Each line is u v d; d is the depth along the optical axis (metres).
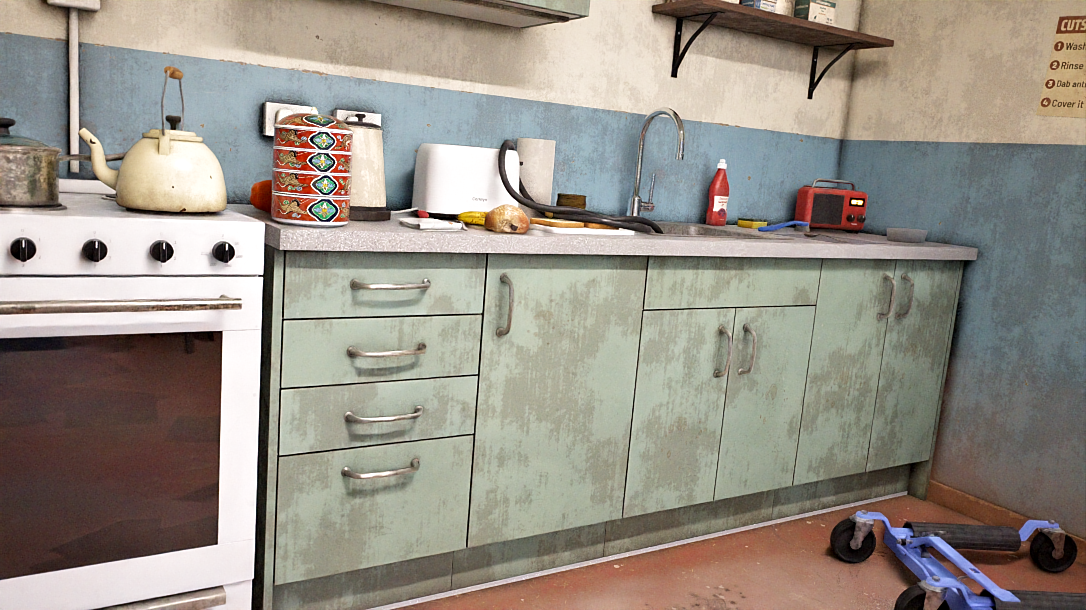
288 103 2.172
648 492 2.288
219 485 1.624
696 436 2.347
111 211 1.557
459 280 1.874
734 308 2.338
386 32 2.274
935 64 2.965
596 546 2.311
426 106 2.370
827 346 2.574
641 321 2.176
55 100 1.906
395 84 2.312
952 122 2.915
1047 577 2.462
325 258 1.706
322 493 1.791
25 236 1.390
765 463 2.518
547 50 2.541
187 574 1.621
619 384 2.168
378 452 1.843
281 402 1.710
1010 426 2.763
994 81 2.790
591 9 2.596
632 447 2.229
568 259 2.018
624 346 2.155
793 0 2.826
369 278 1.763
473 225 2.071
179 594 1.625
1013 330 2.750
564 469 2.122
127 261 1.477
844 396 2.659
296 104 2.183
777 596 2.216
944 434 2.957
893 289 2.629
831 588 2.285
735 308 2.345
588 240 1.989
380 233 1.716
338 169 1.697
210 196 1.598
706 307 2.281
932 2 2.971
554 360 2.048
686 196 2.927
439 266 1.842
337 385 1.769
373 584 1.968
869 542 2.451
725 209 2.906
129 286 1.480
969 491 2.884
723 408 2.384
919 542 2.312
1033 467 2.703
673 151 2.862
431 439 1.910
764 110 3.049
